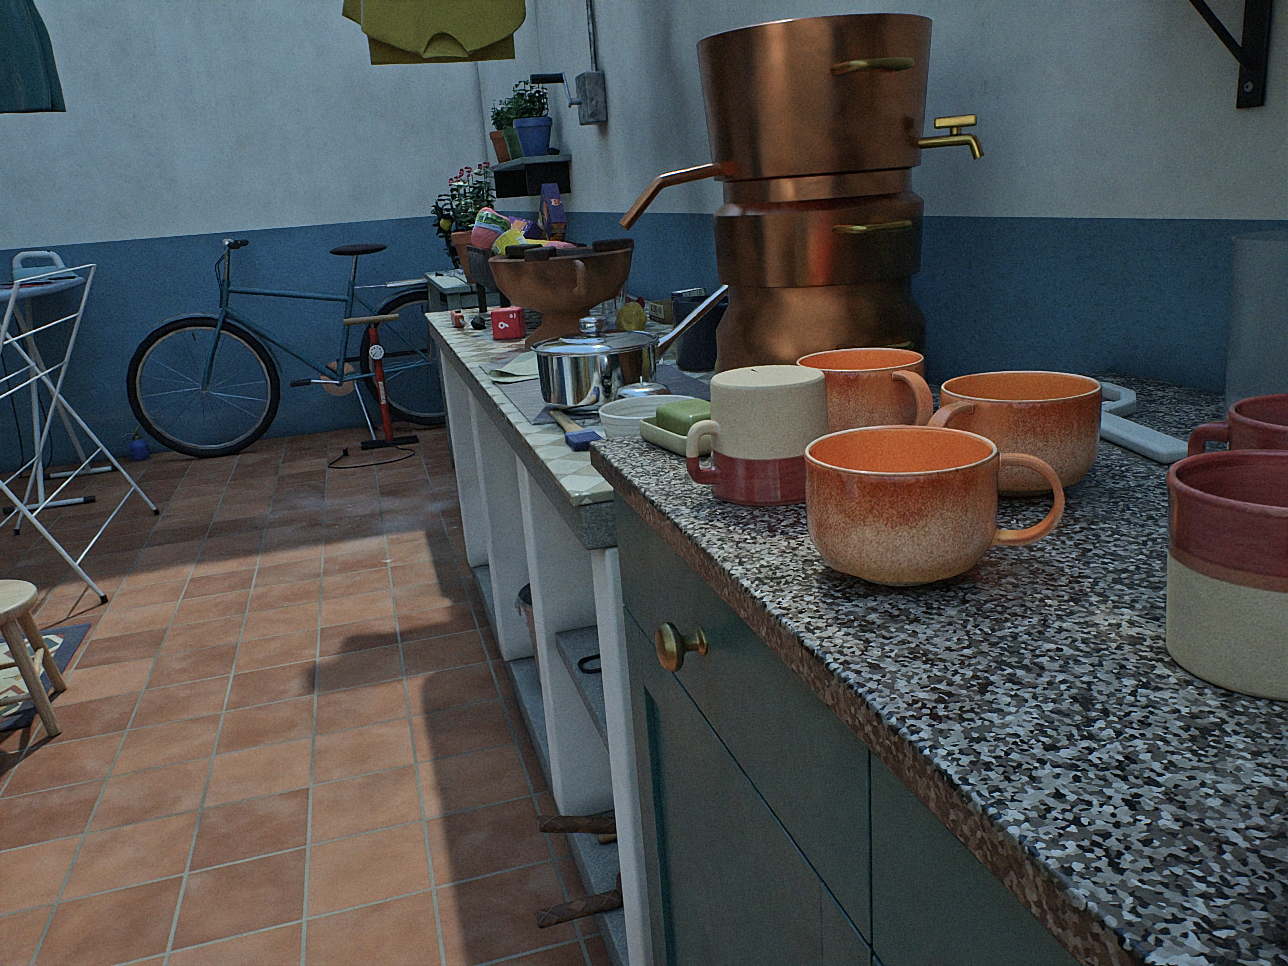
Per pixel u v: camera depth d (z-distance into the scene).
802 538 0.623
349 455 4.569
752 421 0.676
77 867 1.767
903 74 1.055
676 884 0.931
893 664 0.456
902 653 0.466
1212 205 0.891
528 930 1.534
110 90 4.480
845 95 1.037
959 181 1.247
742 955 0.753
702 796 0.796
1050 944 0.349
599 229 3.032
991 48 1.151
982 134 1.189
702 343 1.575
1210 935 0.286
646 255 2.597
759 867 0.681
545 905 1.585
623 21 2.490
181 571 3.221
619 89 2.611
